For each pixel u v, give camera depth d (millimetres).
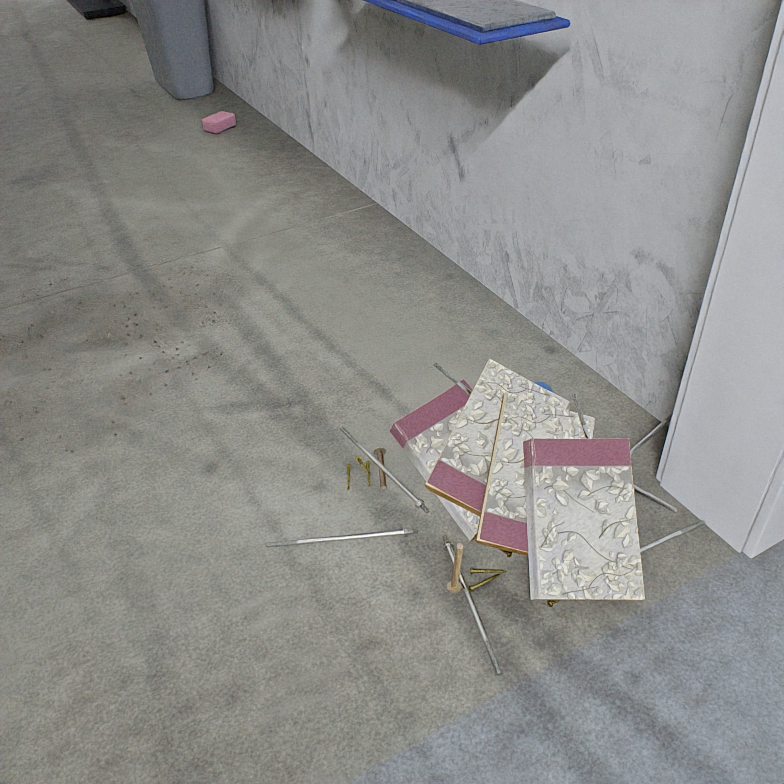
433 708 689
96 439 998
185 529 869
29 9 3120
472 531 826
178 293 1282
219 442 983
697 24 729
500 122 1067
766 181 627
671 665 712
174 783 645
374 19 1284
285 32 1650
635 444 949
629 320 967
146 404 1051
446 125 1196
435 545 836
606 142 894
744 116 719
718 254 703
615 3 810
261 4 1719
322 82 1566
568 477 786
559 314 1100
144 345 1164
